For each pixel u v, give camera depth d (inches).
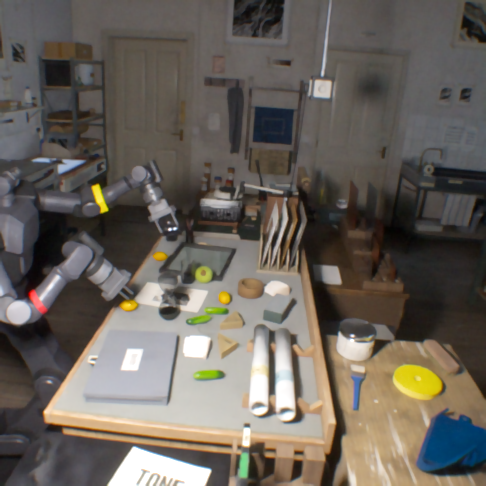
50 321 127.22
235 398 51.28
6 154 159.36
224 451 47.94
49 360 67.69
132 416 47.41
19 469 39.73
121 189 72.75
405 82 200.53
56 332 122.23
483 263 148.32
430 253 198.73
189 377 54.33
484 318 144.56
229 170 215.12
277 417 48.73
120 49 210.17
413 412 50.45
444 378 56.75
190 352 57.65
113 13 198.96
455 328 137.49
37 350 66.82
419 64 197.35
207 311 68.30
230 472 40.08
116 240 189.99
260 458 39.17
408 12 190.20
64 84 178.84
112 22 200.36
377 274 95.63
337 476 48.81
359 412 50.11
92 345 59.24
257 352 55.38
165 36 200.48
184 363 56.91
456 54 194.59
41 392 67.45
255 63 202.55
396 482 41.11
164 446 43.82
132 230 202.71
